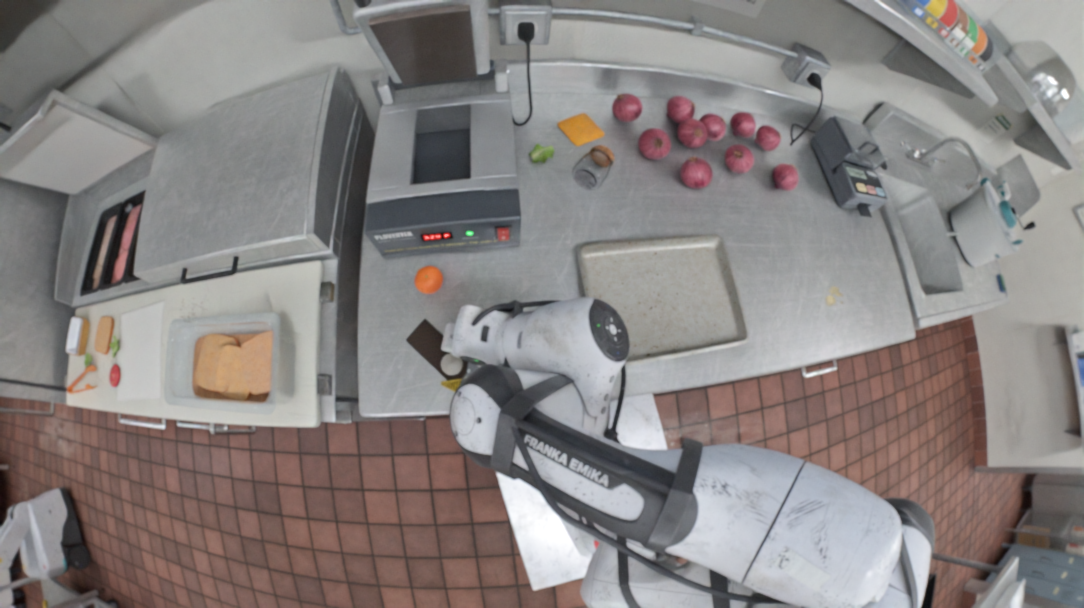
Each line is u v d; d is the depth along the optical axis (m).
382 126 0.641
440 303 0.692
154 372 0.580
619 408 0.406
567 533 0.753
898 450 1.550
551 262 0.725
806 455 1.532
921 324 0.765
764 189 0.817
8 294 0.332
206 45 0.462
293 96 0.614
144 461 1.255
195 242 0.573
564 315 0.391
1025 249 1.104
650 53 0.757
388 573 1.299
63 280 0.527
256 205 0.591
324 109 0.614
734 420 1.561
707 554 0.214
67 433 1.157
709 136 0.803
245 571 1.199
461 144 0.753
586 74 0.785
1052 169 0.672
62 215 0.524
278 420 0.593
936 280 1.002
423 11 0.382
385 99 0.640
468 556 1.353
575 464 0.263
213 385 0.548
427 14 0.384
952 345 1.785
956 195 0.999
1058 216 0.778
